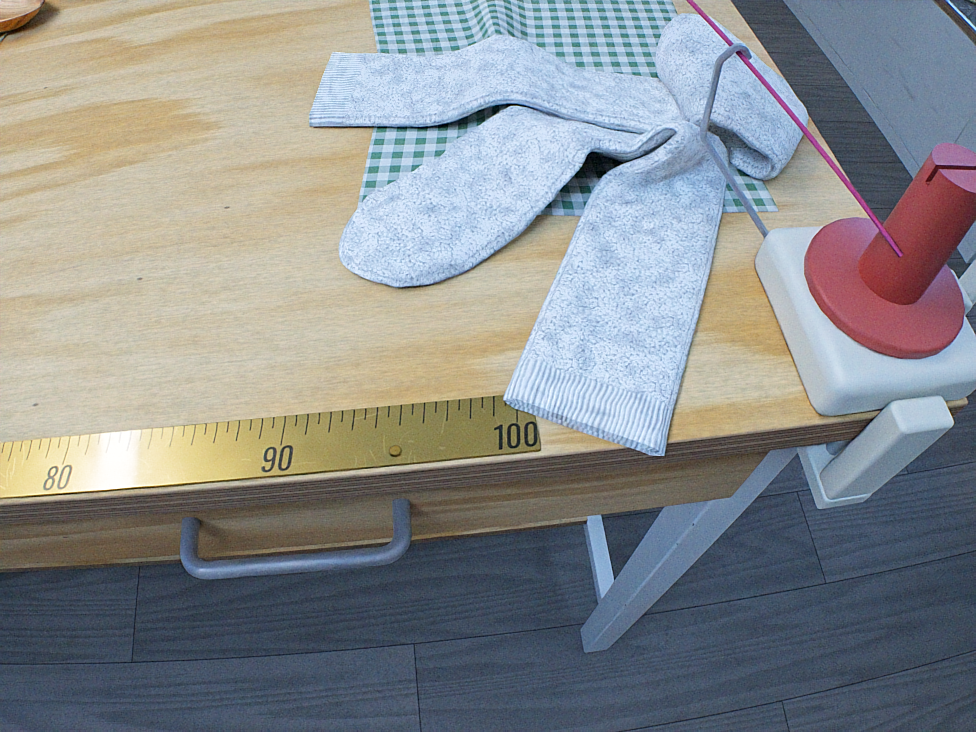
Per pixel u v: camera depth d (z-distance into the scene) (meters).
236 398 0.295
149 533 0.380
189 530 0.360
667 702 1.037
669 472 0.386
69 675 1.038
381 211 0.341
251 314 0.319
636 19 0.461
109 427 0.287
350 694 1.043
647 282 0.320
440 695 1.045
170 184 0.369
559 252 0.340
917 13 1.545
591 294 0.316
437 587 1.137
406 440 0.283
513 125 0.359
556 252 0.340
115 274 0.333
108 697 1.024
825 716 1.015
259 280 0.330
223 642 1.081
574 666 1.069
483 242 0.331
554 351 0.298
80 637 1.074
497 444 0.282
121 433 0.283
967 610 1.097
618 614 0.816
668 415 0.287
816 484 0.342
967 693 1.019
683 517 0.550
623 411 0.283
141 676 1.045
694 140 0.324
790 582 1.137
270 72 0.425
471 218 0.338
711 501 0.489
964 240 1.538
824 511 1.206
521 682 1.056
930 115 1.586
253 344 0.310
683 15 0.363
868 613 1.103
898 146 1.744
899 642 1.074
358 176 0.369
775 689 1.042
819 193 0.368
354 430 0.285
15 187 0.372
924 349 0.266
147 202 0.361
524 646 1.086
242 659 1.067
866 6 1.753
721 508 0.503
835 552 1.164
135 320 0.318
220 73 0.426
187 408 0.292
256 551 0.956
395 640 1.090
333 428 0.285
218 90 0.416
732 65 0.347
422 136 0.387
